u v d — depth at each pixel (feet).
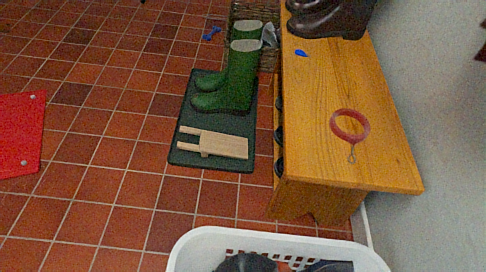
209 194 3.857
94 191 3.735
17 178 3.751
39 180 3.767
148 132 4.392
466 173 2.117
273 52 5.127
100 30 5.857
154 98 4.834
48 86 4.788
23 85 4.753
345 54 3.447
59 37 5.602
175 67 5.361
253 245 2.744
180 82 5.126
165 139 4.342
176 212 3.670
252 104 4.935
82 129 4.317
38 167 3.830
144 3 6.634
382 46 3.596
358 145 2.601
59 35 5.640
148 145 4.247
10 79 4.808
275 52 5.115
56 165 3.914
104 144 4.189
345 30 3.566
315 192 3.158
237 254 2.844
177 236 3.481
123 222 3.525
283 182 3.057
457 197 2.172
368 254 2.645
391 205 3.006
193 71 5.290
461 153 2.182
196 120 4.607
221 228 2.672
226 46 5.098
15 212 3.484
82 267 3.182
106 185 3.802
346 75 3.203
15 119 4.267
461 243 2.092
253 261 2.761
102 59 5.320
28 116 4.322
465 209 2.090
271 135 4.570
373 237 3.284
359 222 3.538
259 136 4.537
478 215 1.982
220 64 5.527
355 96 3.002
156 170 4.006
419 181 2.420
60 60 5.212
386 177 2.415
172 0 6.836
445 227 2.254
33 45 5.388
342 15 3.442
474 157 2.065
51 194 3.659
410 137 2.822
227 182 3.998
